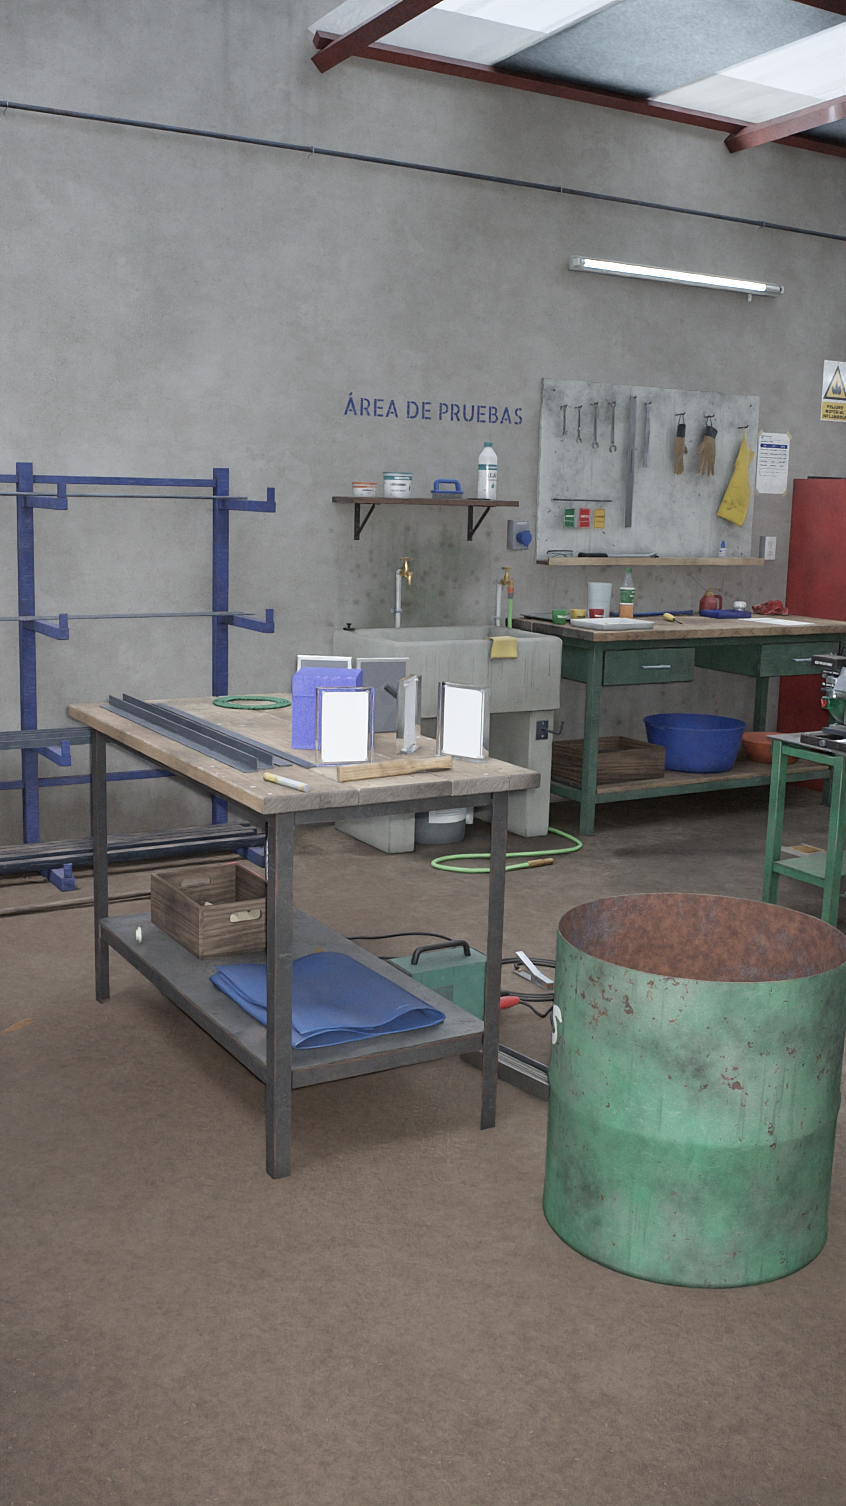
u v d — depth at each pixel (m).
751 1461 2.141
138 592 5.528
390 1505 2.027
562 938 2.745
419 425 6.038
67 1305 2.505
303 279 5.658
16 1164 3.021
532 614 6.400
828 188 6.988
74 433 5.295
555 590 6.543
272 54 5.433
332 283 5.724
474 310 6.080
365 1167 3.064
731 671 6.600
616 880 5.408
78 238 5.179
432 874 5.419
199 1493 2.038
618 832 6.175
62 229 5.144
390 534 6.054
